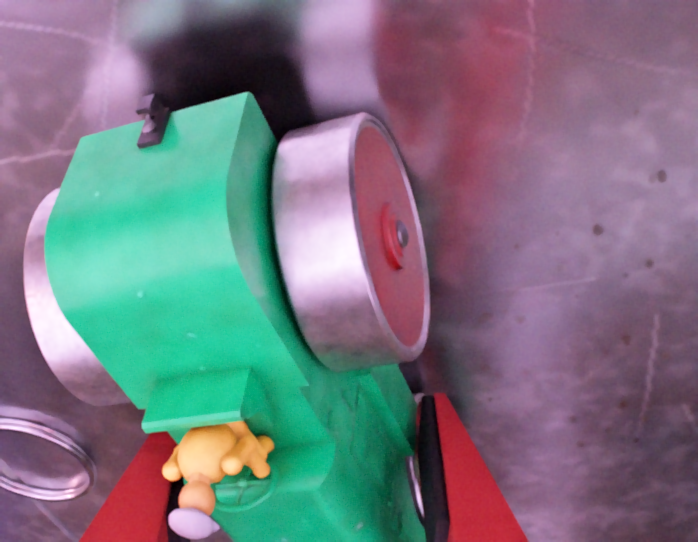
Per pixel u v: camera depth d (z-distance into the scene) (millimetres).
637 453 195
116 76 141
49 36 137
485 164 145
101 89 143
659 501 208
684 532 218
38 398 204
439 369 181
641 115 135
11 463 226
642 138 138
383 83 137
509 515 137
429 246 159
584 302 164
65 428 211
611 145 140
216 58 137
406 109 140
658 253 154
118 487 143
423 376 184
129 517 137
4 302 182
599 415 187
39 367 196
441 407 163
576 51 129
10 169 157
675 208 147
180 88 141
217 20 132
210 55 137
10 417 211
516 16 126
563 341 172
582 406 185
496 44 130
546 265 159
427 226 156
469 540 133
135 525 136
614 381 179
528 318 169
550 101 135
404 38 131
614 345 171
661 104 133
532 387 183
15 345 191
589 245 155
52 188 159
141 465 148
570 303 165
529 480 206
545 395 184
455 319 171
